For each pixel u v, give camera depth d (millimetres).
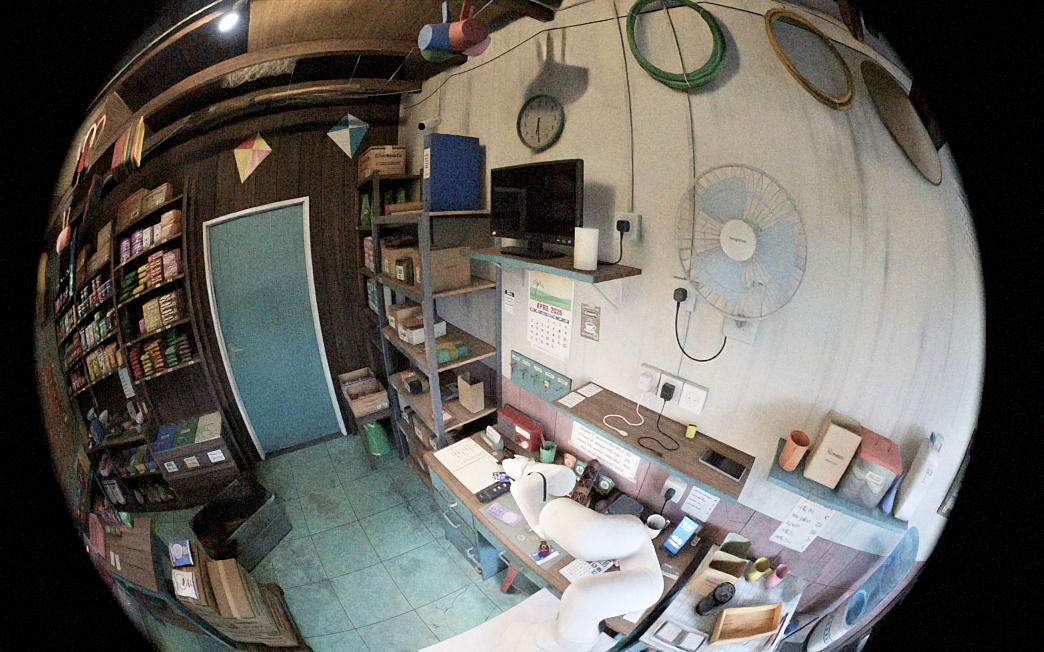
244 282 1782
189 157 1007
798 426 602
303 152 1729
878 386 336
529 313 1437
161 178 841
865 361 389
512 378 1628
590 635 270
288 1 318
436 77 1592
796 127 407
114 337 709
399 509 1909
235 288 1738
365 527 1705
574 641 273
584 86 905
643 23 602
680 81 600
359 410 2132
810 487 434
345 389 2209
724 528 819
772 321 656
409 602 1219
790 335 614
